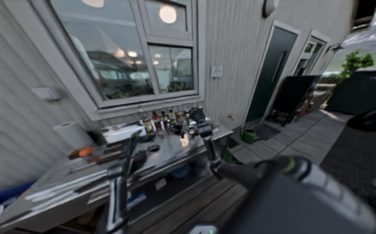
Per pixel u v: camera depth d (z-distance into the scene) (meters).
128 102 0.828
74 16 1.320
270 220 0.084
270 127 2.170
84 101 0.667
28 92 0.556
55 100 0.621
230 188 1.047
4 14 0.423
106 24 1.534
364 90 2.253
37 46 0.484
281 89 2.011
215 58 1.036
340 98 2.590
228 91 1.355
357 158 1.292
